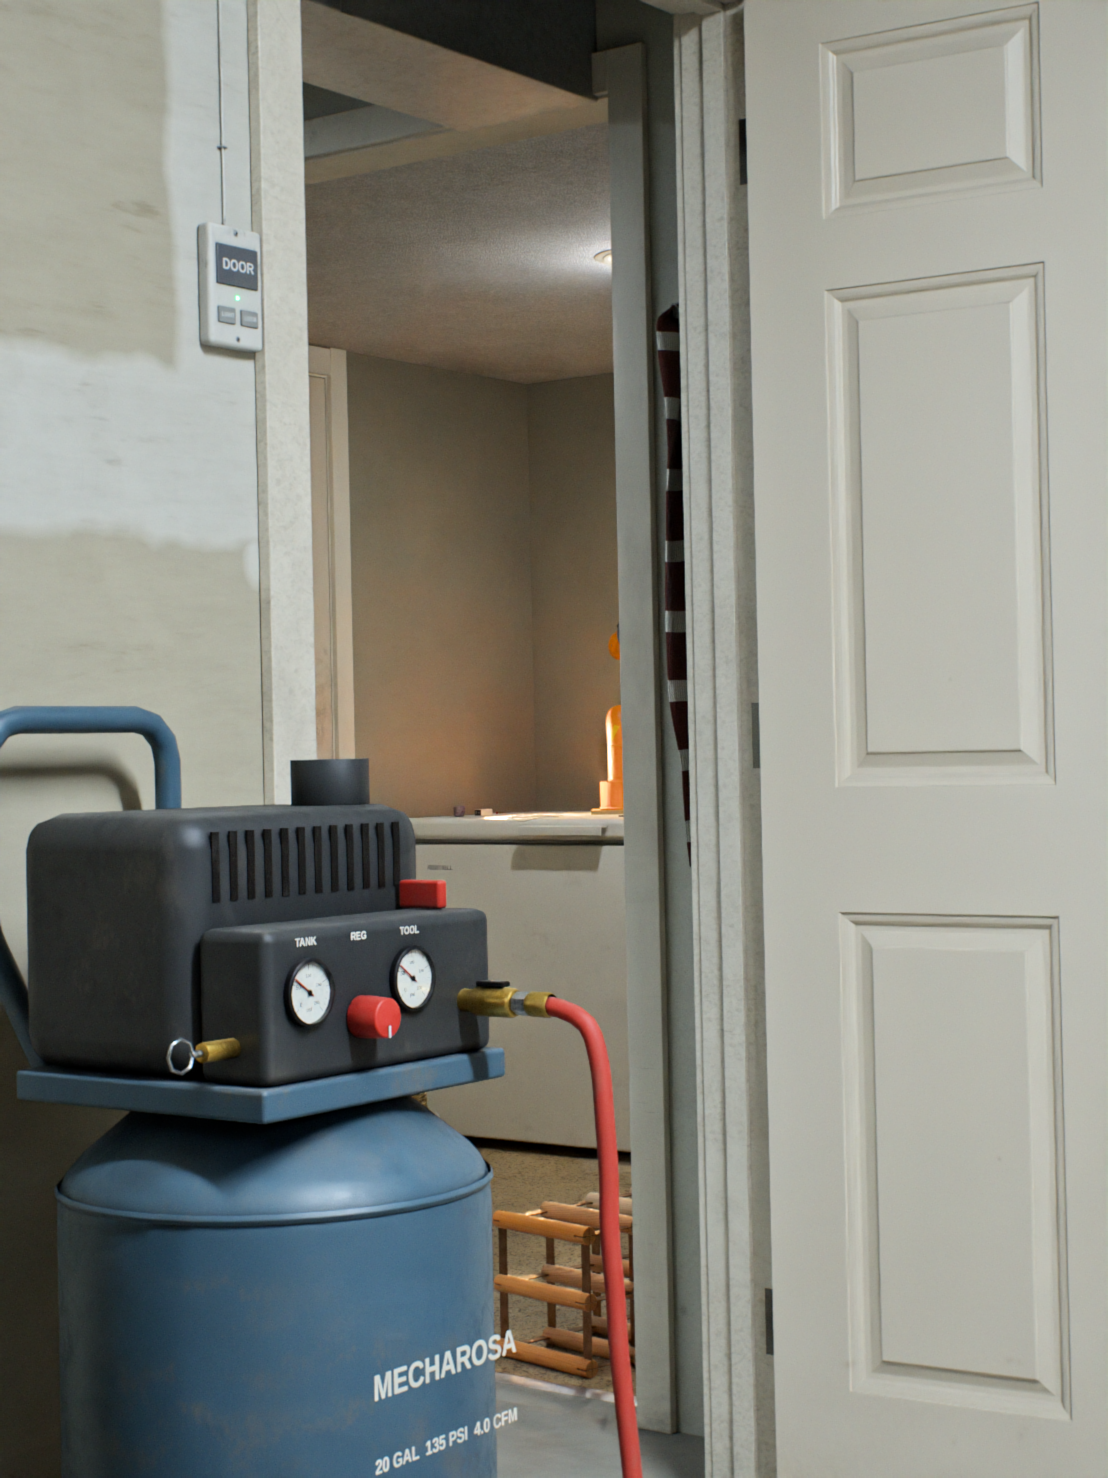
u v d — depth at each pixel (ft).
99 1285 6.202
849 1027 10.254
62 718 6.986
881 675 10.159
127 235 7.560
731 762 10.690
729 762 10.697
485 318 19.872
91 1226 6.224
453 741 22.421
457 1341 6.318
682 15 10.863
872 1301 10.225
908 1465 10.105
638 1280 12.175
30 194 7.245
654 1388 12.122
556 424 23.254
